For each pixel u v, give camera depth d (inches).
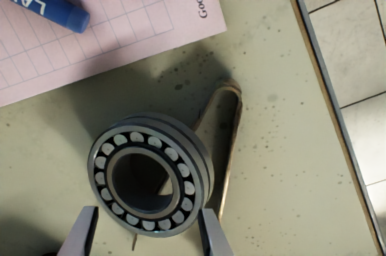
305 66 8.56
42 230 11.59
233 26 8.28
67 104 9.50
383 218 53.70
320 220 10.56
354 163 9.67
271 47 8.42
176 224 9.33
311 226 10.68
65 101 9.46
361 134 47.90
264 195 10.31
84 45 8.42
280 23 8.17
